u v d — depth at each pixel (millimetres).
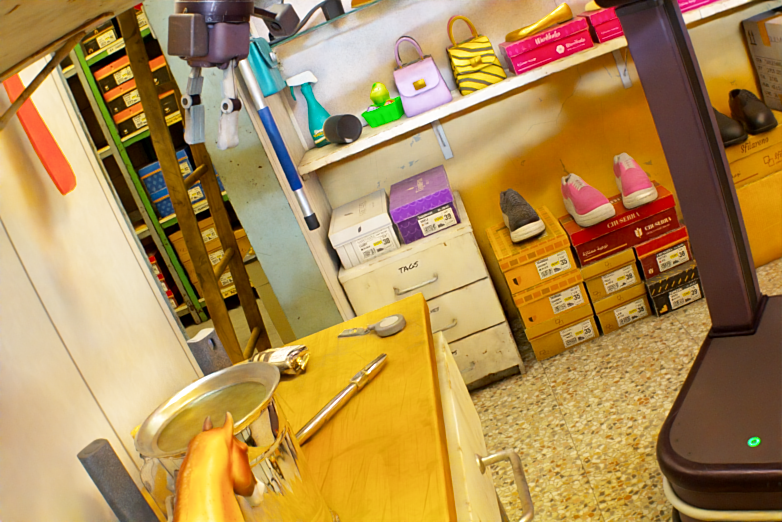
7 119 561
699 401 1290
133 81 3634
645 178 2101
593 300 2199
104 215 878
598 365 2088
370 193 2372
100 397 716
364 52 2289
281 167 1955
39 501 548
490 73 2120
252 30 2257
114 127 3681
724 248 1366
